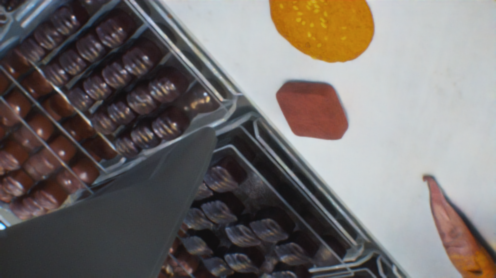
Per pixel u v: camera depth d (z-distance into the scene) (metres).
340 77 0.344
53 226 0.079
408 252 0.415
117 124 0.693
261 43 0.355
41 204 0.771
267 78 0.370
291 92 0.353
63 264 0.077
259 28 0.348
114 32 0.584
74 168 0.735
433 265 0.412
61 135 0.732
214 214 0.657
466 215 0.368
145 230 0.096
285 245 0.643
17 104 0.709
